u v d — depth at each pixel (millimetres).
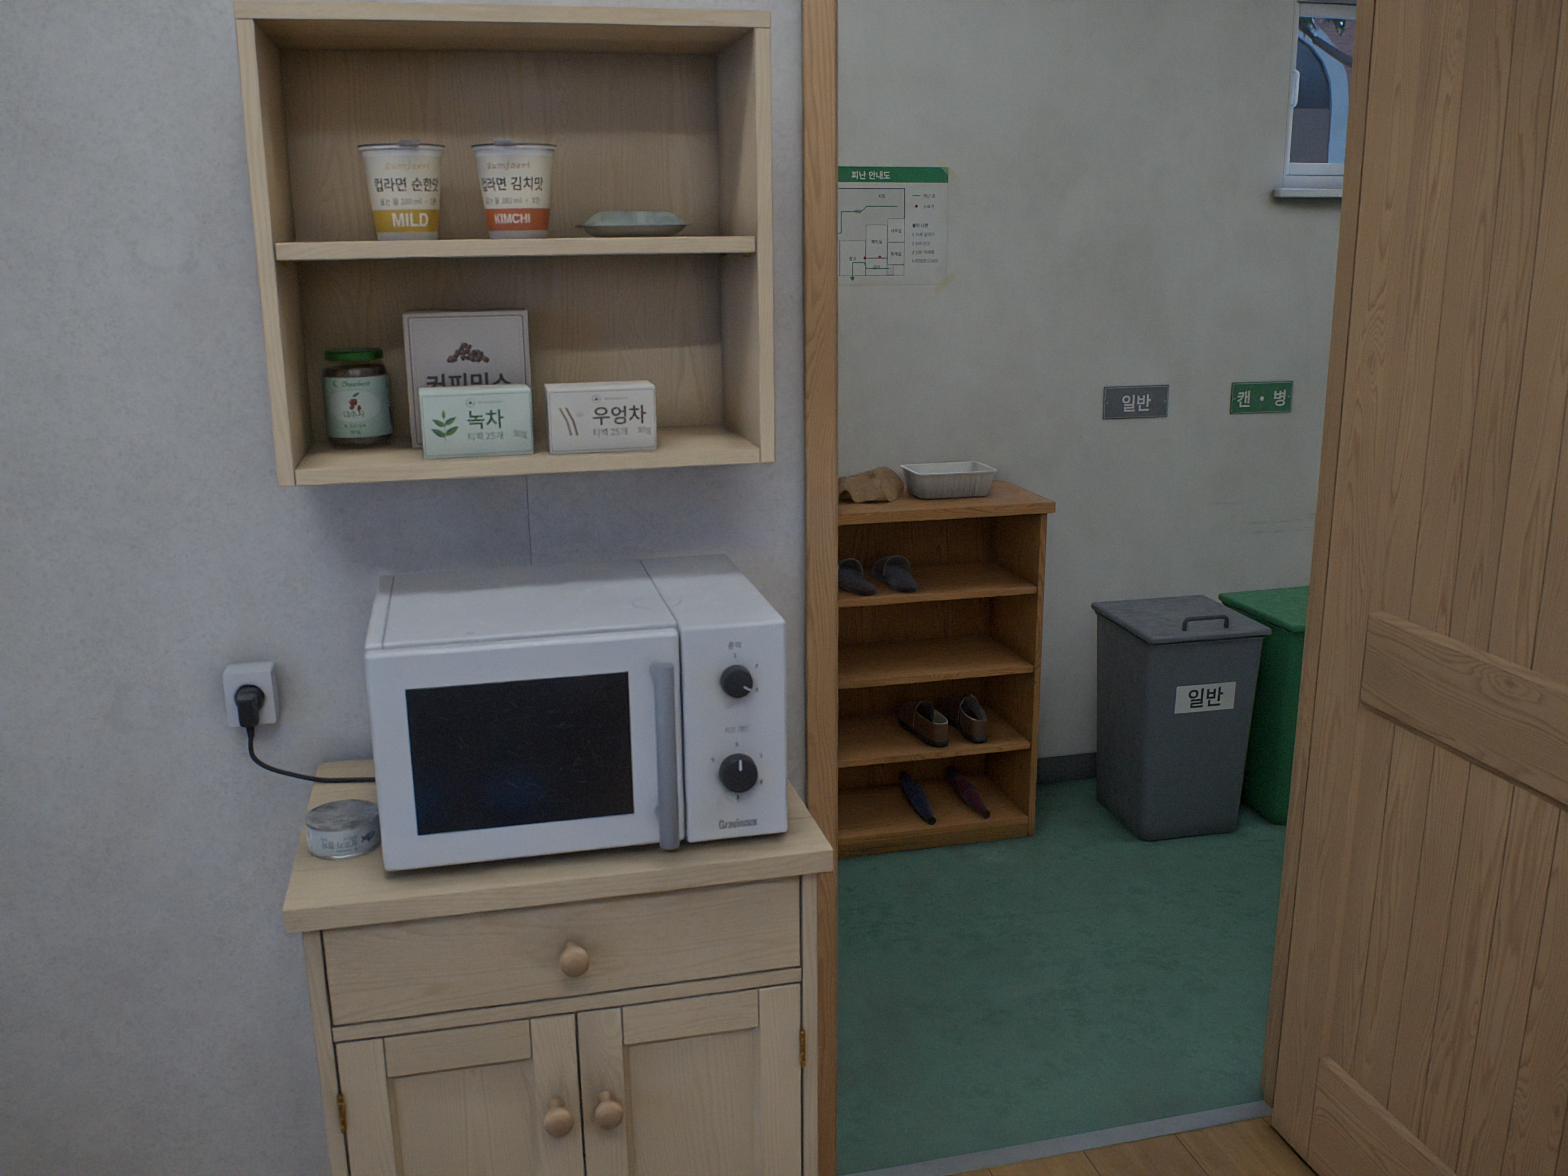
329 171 1661
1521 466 1738
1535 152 1674
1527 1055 1789
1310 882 2246
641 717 1499
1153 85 3544
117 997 1858
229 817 1835
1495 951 1839
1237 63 3584
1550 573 1702
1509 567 1771
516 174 1553
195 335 1678
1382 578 2028
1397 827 2030
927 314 3552
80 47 1570
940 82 3411
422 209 1547
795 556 1936
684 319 1809
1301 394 3871
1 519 1675
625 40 1600
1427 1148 1999
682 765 1529
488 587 1668
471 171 1700
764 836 1592
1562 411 1664
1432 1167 1980
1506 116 1716
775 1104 1641
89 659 1741
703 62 1734
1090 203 3582
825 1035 2127
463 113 1681
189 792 1814
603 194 1745
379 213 1546
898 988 2892
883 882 3374
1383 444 1992
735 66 1627
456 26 1475
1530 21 1663
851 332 3515
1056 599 3844
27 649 1720
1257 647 3481
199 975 1879
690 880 1523
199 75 1608
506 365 1664
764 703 1530
